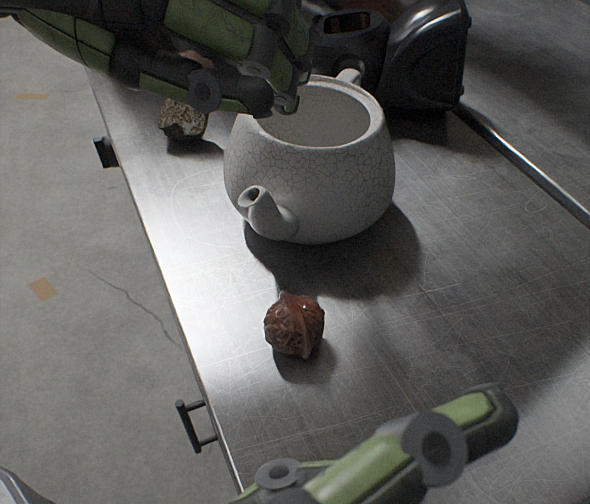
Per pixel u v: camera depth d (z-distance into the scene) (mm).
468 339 314
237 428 269
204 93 205
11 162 1745
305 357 287
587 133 476
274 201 286
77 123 1918
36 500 829
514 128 476
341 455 262
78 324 1317
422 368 298
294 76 230
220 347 302
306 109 378
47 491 1042
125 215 1596
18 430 1124
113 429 1135
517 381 296
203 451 1112
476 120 485
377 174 321
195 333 307
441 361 302
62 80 2120
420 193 406
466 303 333
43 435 1119
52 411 1156
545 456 266
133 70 202
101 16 186
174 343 1292
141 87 211
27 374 1215
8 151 1785
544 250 369
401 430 103
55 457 1088
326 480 97
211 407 276
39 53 2265
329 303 327
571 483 258
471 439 108
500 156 445
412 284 341
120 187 1685
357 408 280
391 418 277
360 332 313
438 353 306
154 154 424
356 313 323
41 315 1330
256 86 203
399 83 442
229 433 267
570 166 440
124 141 434
